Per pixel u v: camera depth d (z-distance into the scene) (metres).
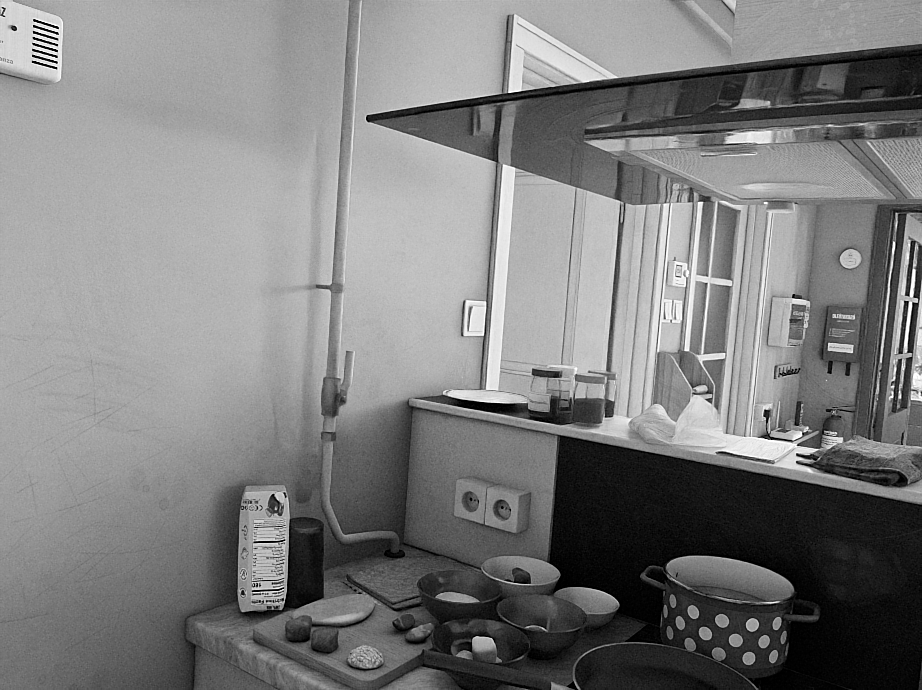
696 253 2.842
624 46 2.239
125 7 1.045
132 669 1.156
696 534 1.270
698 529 1.268
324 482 1.363
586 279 2.652
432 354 1.662
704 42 2.731
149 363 1.127
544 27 1.887
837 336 4.247
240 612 1.251
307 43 1.303
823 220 4.319
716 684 1.010
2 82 0.933
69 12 0.988
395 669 1.072
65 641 1.068
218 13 1.161
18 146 0.955
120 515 1.115
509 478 1.483
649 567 1.188
